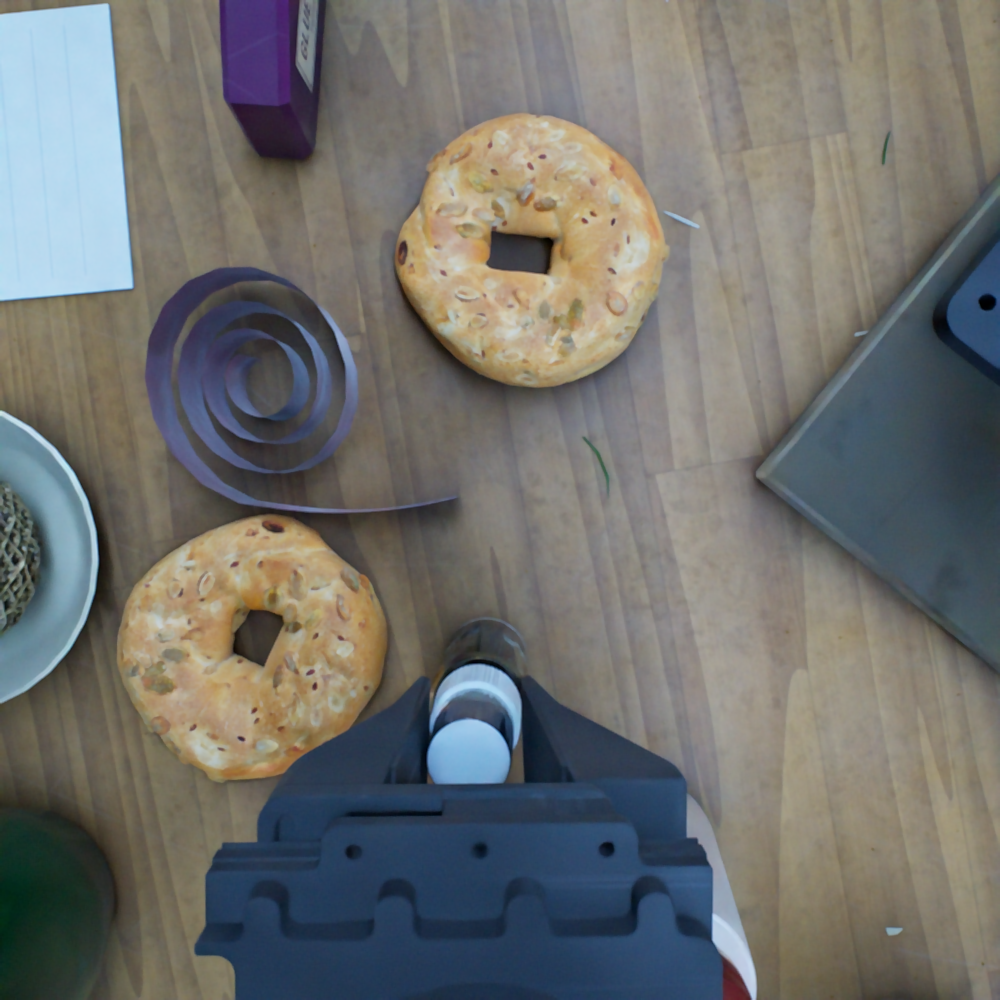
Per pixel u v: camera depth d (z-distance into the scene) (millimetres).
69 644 298
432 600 317
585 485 315
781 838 314
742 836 315
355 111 315
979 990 313
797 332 312
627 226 284
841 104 310
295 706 289
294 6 275
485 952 130
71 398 320
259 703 294
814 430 296
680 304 313
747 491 313
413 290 294
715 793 315
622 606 315
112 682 321
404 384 316
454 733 201
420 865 135
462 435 316
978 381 295
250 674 304
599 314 282
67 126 317
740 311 312
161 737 295
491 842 135
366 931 132
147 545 320
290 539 299
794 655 313
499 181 287
